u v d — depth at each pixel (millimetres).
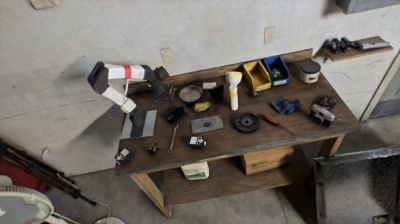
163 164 1154
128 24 1222
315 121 1161
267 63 1501
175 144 1214
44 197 1009
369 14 1371
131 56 1365
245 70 1445
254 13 1270
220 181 1740
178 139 1234
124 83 1506
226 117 1289
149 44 1324
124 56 1359
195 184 1752
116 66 1056
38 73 1367
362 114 2132
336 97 1273
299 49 1491
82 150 1975
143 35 1278
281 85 1398
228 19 1276
